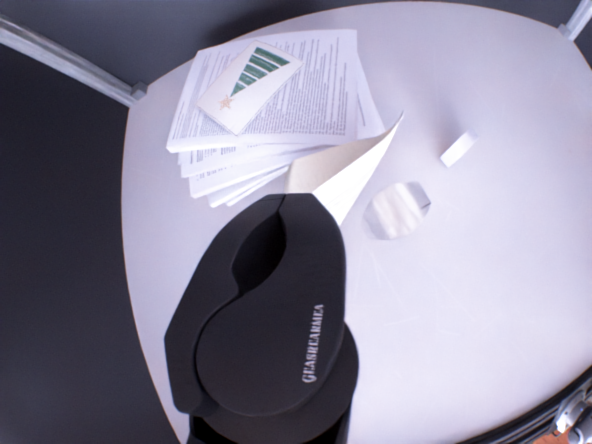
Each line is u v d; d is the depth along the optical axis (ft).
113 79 1.402
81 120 1.228
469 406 0.849
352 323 1.117
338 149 0.893
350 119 0.882
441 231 1.031
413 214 1.078
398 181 1.108
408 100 1.111
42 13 0.396
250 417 0.191
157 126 1.596
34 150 0.833
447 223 1.024
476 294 0.945
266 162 1.035
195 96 1.112
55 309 0.883
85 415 0.739
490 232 0.947
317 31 0.951
